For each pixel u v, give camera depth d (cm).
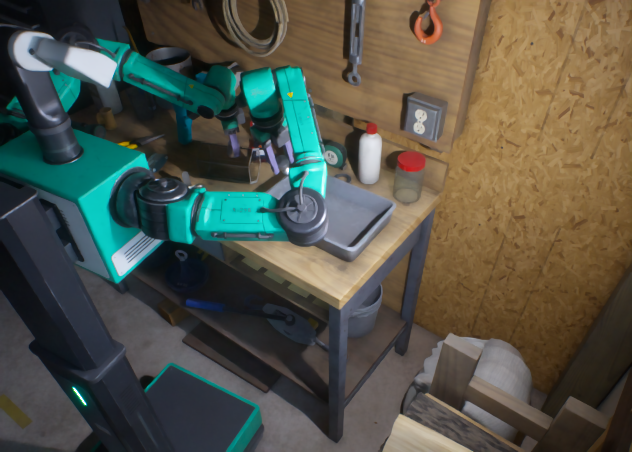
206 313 198.9
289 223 85.7
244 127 178.0
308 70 155.7
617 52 117.6
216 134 174.5
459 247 183.3
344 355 148.5
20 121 99.8
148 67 109.8
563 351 183.5
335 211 146.2
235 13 151.2
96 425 129.6
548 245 160.3
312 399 199.6
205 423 165.9
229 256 154.8
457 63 125.9
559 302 171.2
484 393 125.2
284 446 186.0
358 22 131.7
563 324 175.9
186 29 177.4
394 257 153.2
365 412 196.1
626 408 118.9
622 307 142.8
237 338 190.8
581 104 129.1
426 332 223.4
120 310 229.3
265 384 201.9
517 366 163.4
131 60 108.2
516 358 164.4
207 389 174.6
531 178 149.8
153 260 213.0
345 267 131.0
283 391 201.9
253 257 136.3
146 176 89.9
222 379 205.2
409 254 176.5
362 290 142.6
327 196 151.0
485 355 169.4
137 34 221.3
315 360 184.5
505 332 195.5
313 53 150.6
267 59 163.1
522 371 163.8
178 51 185.4
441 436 113.8
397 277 188.0
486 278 184.5
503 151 150.0
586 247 152.7
